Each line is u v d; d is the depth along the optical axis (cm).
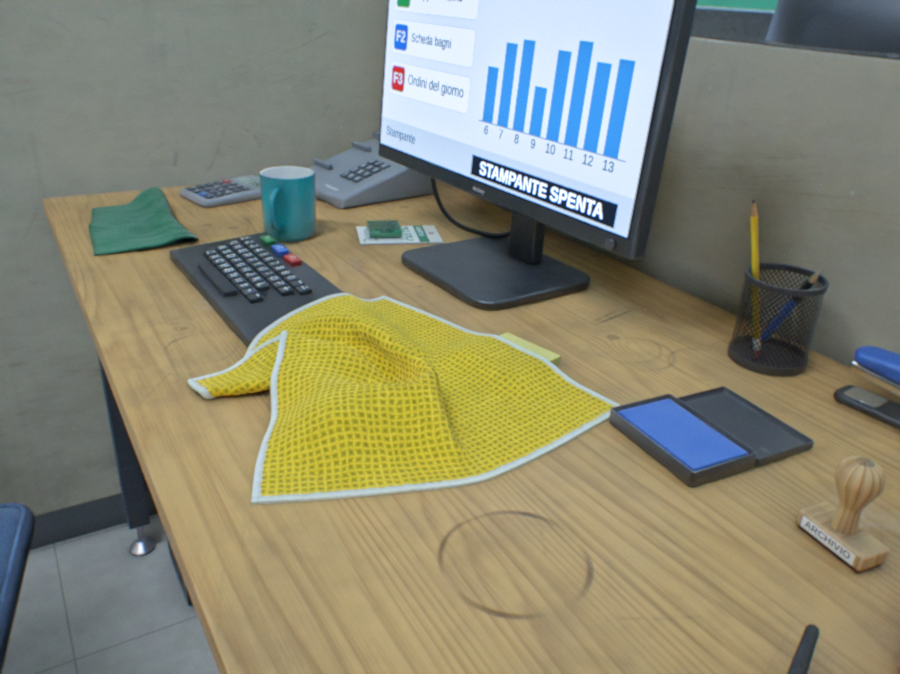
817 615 49.4
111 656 133.4
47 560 154.1
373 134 149.1
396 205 133.0
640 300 97.5
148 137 137.6
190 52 135.7
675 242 102.4
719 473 62.2
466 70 95.9
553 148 84.8
